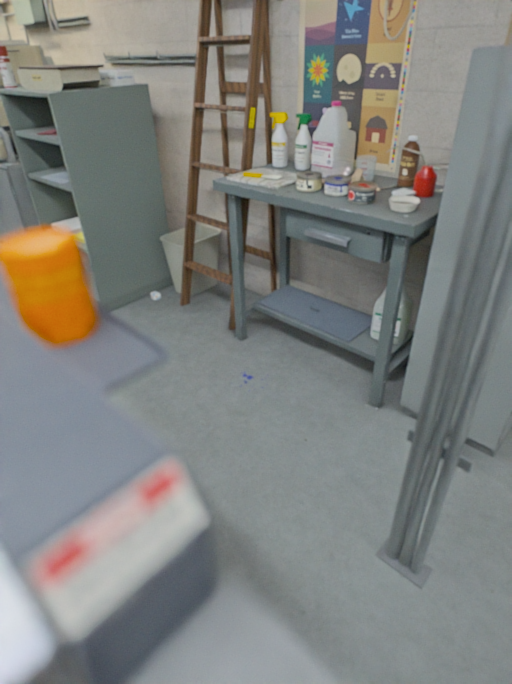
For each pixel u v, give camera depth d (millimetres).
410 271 2123
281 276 2613
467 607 1297
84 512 307
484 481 1661
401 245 1580
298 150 2108
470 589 1339
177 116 2784
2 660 274
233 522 1553
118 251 2704
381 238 1612
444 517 1542
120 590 314
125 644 339
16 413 393
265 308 2400
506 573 1375
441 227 1466
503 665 1175
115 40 2884
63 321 551
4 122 3029
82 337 577
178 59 2572
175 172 3033
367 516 1555
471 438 1736
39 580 284
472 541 1465
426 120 1788
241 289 2338
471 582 1356
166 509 342
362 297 2385
